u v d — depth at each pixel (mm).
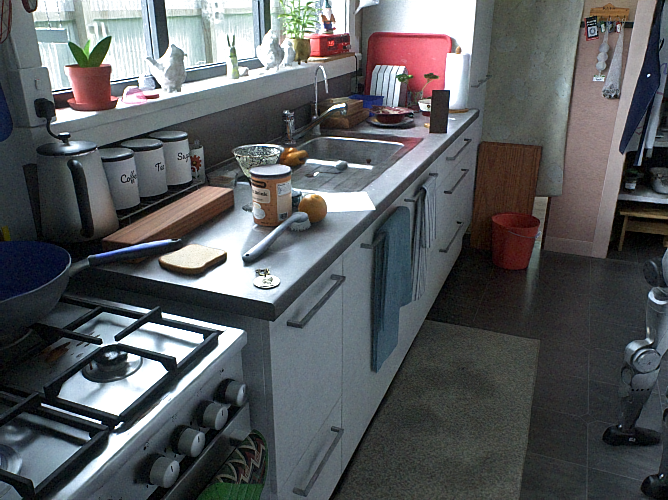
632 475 1946
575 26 3193
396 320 1916
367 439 2094
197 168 1708
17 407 788
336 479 1669
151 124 1576
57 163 1189
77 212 1223
